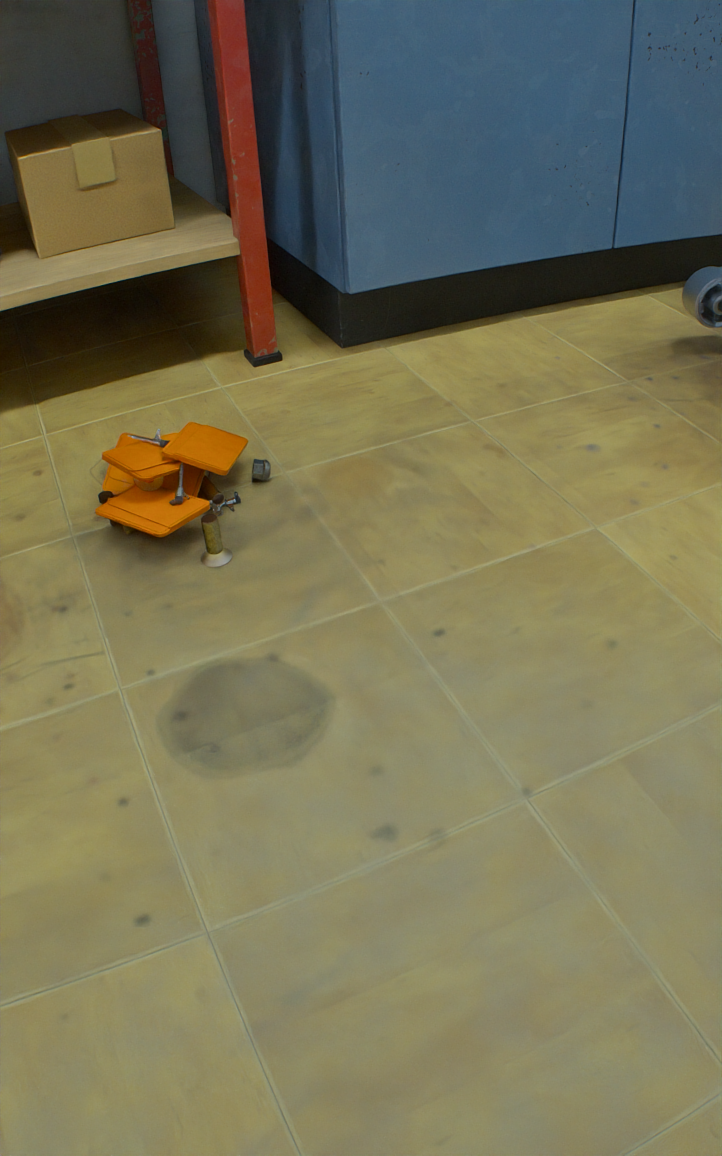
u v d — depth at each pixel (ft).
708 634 2.297
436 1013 1.531
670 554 2.575
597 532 2.675
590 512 2.757
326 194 3.285
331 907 1.723
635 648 2.270
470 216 3.429
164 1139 1.347
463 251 3.523
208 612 2.455
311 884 1.763
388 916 1.697
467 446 3.100
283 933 1.674
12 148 3.287
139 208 3.401
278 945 1.653
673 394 3.382
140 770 2.019
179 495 2.632
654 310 4.086
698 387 3.429
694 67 3.378
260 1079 1.439
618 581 2.487
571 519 2.732
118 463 2.631
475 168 3.294
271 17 3.167
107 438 3.272
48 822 1.902
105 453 2.677
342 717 2.131
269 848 1.842
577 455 3.030
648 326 3.927
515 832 1.846
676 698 2.123
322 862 1.810
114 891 1.760
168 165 4.459
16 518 2.877
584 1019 1.496
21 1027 1.511
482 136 3.213
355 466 3.014
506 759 2.005
